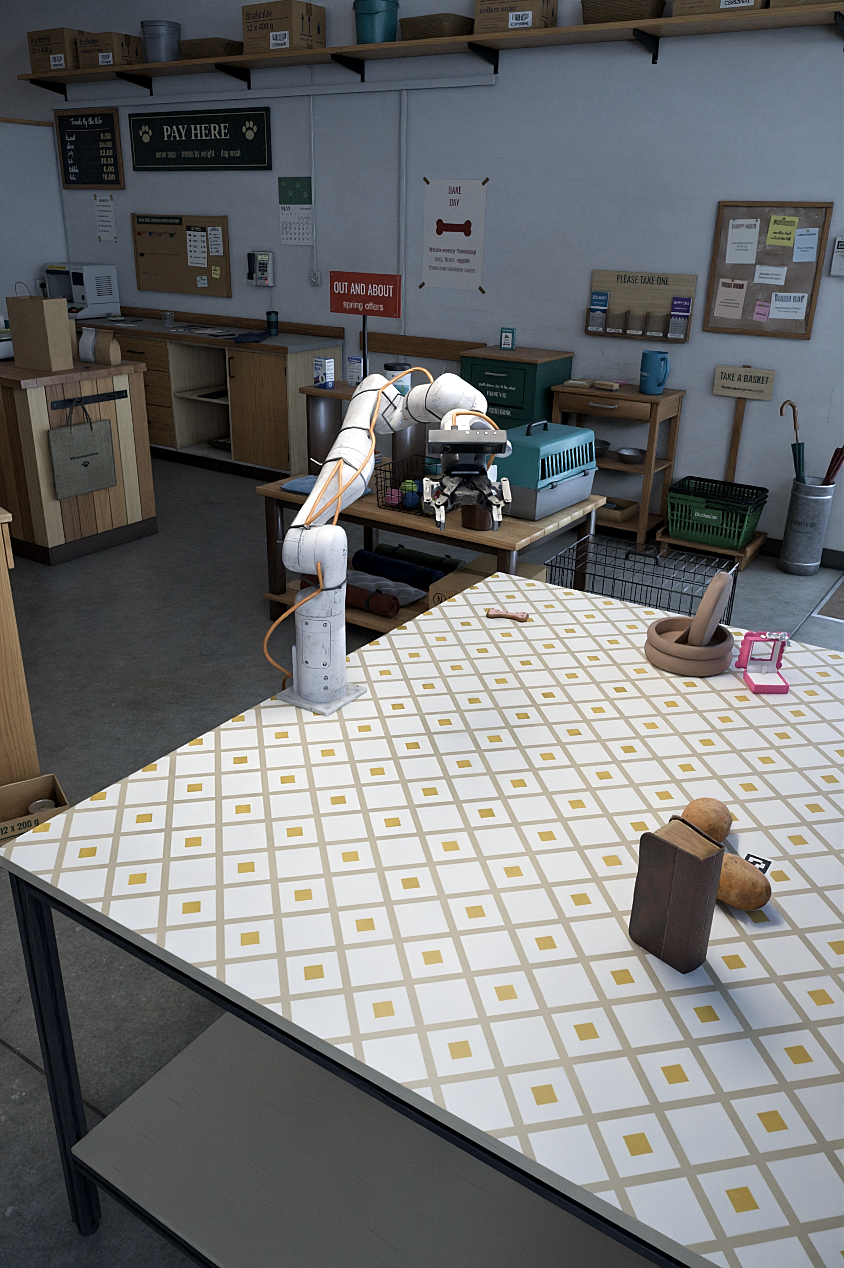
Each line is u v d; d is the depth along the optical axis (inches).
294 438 243.35
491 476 138.36
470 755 65.28
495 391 210.56
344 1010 44.21
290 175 242.82
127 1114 65.50
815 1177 36.95
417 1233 58.26
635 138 194.13
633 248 201.31
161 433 267.94
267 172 246.41
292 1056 70.27
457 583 149.82
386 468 172.46
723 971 46.98
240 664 151.70
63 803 108.93
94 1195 66.24
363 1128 64.86
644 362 196.93
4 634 112.04
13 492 190.42
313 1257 56.80
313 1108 66.23
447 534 140.48
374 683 74.98
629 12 185.52
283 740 66.63
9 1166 71.72
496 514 59.22
